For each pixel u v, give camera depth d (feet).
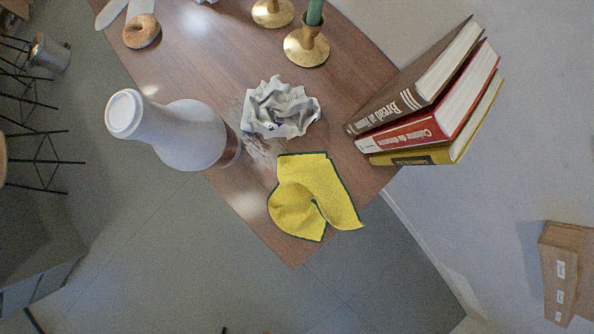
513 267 1.281
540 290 0.885
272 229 1.312
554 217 0.651
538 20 0.340
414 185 2.492
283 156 1.320
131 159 4.027
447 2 0.693
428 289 3.870
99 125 4.066
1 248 1.645
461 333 3.451
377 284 3.894
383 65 1.362
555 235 0.596
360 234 3.951
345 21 1.379
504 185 1.057
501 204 1.170
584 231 0.370
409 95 0.590
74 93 4.112
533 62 0.475
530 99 0.588
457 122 0.576
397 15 1.026
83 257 3.907
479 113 0.628
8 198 2.367
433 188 2.096
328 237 1.309
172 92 1.355
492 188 1.200
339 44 1.369
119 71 4.125
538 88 0.514
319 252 3.937
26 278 1.872
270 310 3.874
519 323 1.389
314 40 1.326
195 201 3.987
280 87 1.186
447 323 3.798
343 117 1.344
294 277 3.913
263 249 3.943
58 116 4.086
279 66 1.361
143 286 3.888
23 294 1.904
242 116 1.329
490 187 1.218
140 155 4.031
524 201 0.909
